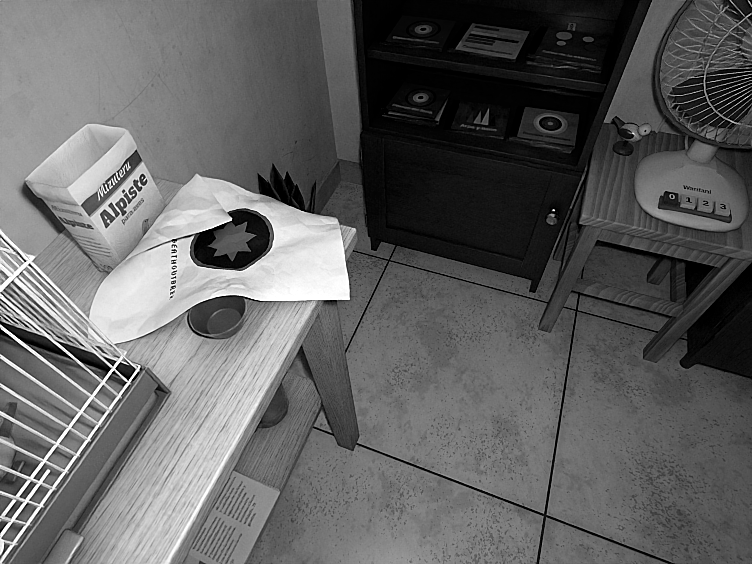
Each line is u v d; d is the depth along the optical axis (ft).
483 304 4.386
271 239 1.843
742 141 3.628
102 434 1.218
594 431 3.615
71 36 2.121
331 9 4.033
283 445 2.834
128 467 1.334
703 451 3.488
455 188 3.765
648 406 3.717
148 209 1.731
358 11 2.987
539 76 2.919
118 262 1.675
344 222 5.132
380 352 4.122
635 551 3.117
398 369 4.013
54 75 2.096
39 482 1.056
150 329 1.596
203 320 1.602
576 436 3.598
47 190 1.421
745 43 2.417
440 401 3.820
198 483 1.298
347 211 5.236
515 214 3.742
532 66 2.976
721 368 3.521
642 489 3.347
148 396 1.361
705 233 2.856
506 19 3.391
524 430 3.644
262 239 1.842
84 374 1.494
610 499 3.317
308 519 3.325
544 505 3.312
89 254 1.691
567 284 3.608
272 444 2.840
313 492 3.434
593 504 3.302
